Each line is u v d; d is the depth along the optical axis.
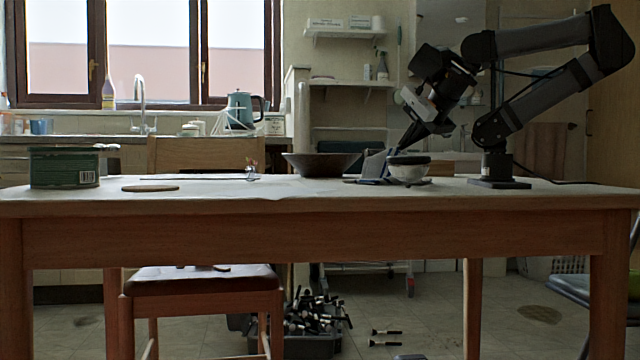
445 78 1.076
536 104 1.026
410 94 1.076
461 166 3.070
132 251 0.842
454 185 1.095
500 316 2.570
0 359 0.817
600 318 0.966
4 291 0.811
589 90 3.580
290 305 2.419
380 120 3.425
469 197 0.854
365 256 0.894
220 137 2.695
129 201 0.782
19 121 3.011
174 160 1.787
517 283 3.208
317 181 1.224
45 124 2.863
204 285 1.377
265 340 1.747
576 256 3.244
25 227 0.818
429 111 1.045
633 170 3.170
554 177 3.567
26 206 0.762
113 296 1.421
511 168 1.058
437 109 1.105
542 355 2.082
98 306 2.720
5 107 3.241
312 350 2.023
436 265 3.515
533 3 3.525
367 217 0.891
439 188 1.008
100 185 1.072
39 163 0.968
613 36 0.967
